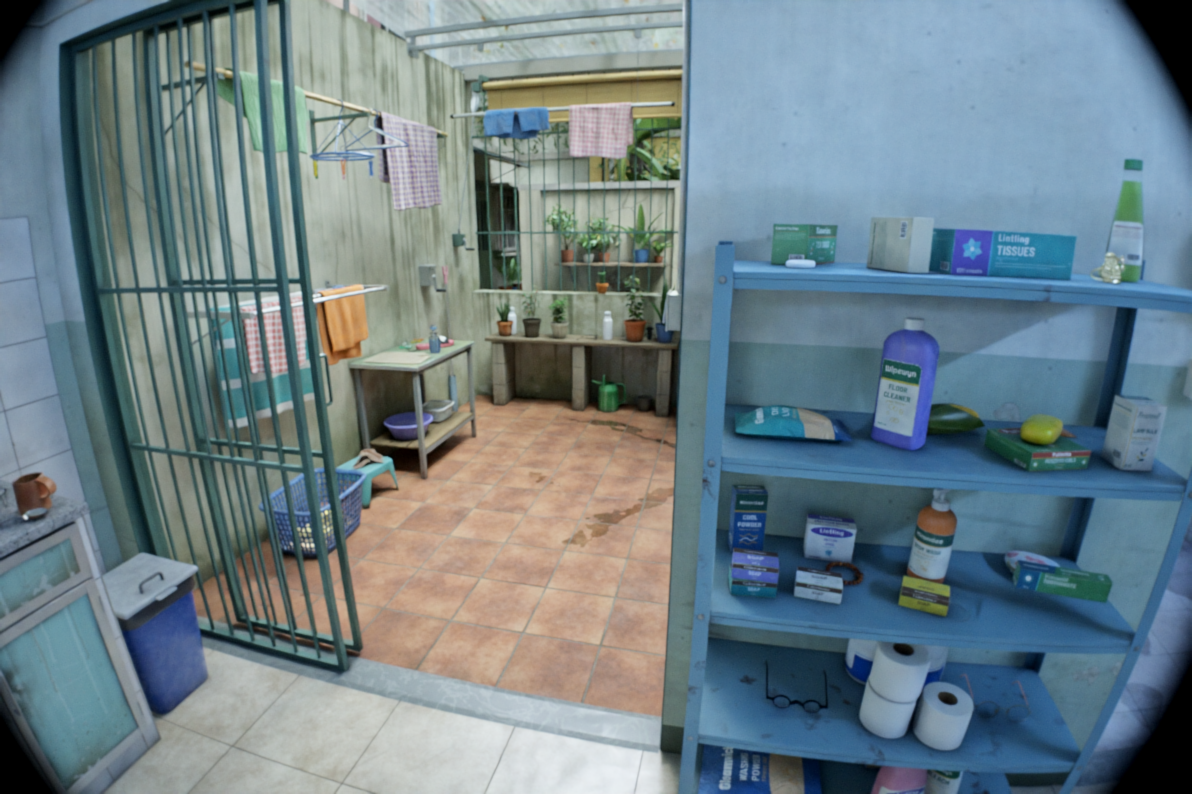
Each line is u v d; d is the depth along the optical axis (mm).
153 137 1659
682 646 1523
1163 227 998
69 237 1673
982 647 978
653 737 1684
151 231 1651
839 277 878
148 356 1781
